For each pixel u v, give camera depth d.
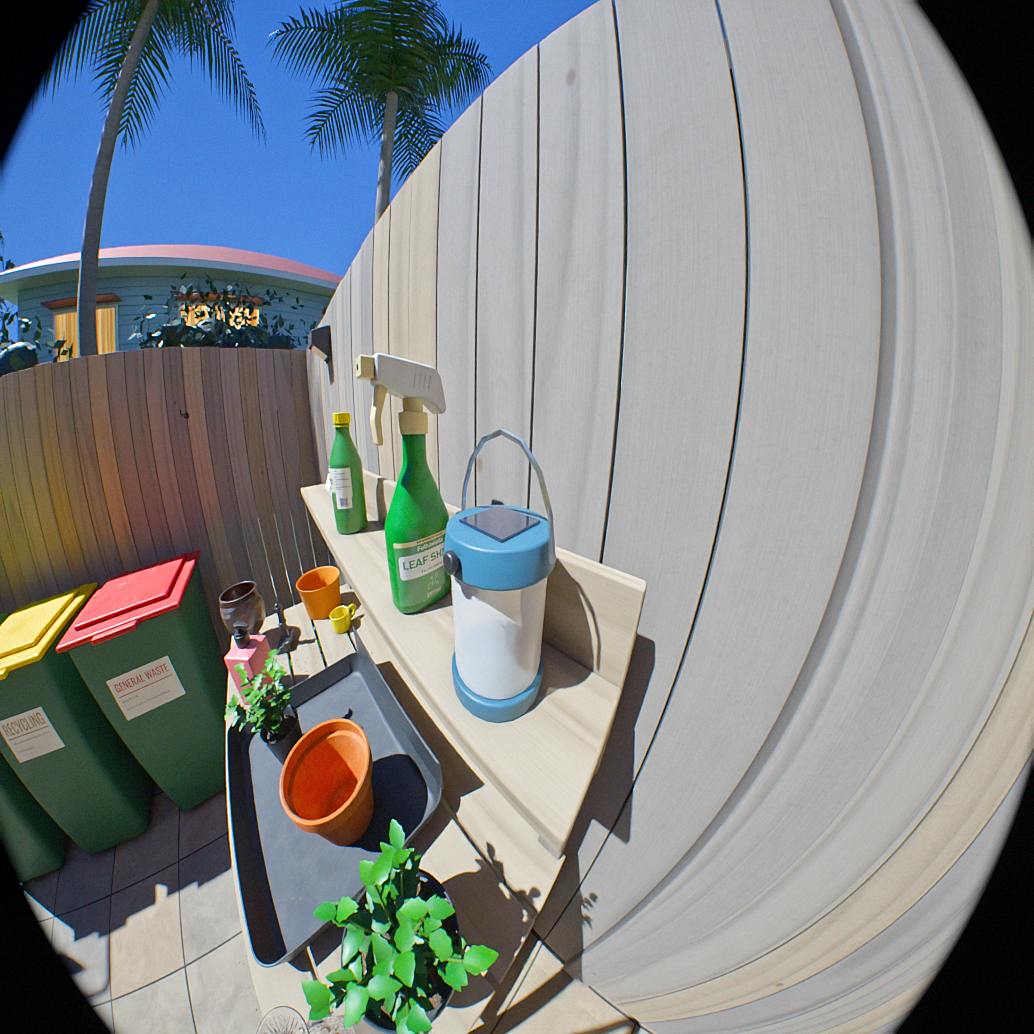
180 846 0.421
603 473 0.226
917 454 0.057
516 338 0.266
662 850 0.223
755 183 0.101
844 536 0.103
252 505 1.159
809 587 0.123
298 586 0.714
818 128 0.058
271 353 1.113
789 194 0.088
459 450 0.366
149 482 0.710
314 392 1.165
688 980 0.188
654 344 0.177
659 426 0.187
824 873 0.088
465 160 0.265
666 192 0.143
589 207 0.185
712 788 0.181
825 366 0.100
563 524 0.265
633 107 0.136
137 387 0.605
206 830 0.534
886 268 0.056
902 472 0.066
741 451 0.148
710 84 0.094
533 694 0.171
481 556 0.134
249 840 0.223
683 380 0.168
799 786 0.114
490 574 0.134
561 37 0.147
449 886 0.258
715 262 0.135
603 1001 0.360
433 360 0.376
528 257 0.237
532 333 0.252
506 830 0.330
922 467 0.055
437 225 0.323
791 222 0.093
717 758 0.177
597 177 0.173
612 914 0.298
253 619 0.550
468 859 0.292
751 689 0.155
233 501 1.073
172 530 0.823
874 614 0.082
